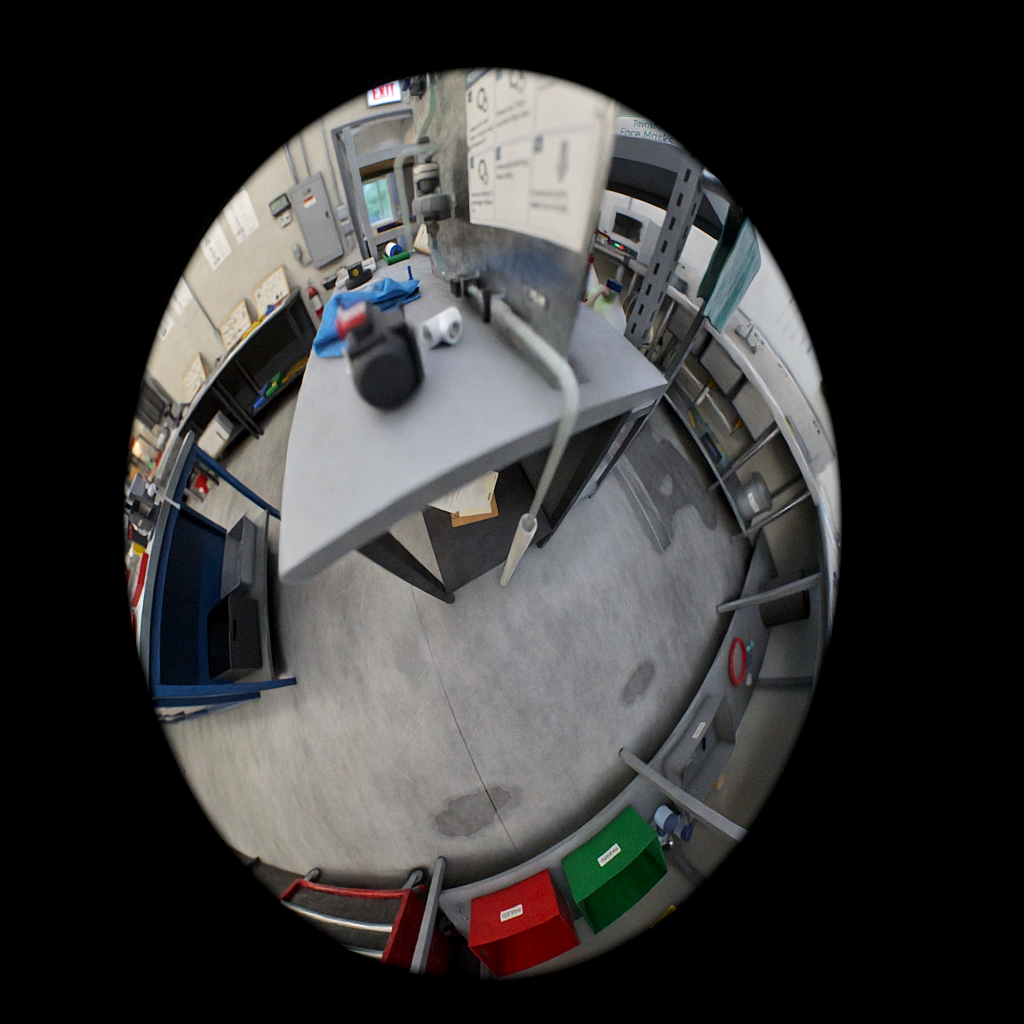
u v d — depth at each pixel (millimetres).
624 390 237
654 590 984
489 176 118
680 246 123
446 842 572
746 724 410
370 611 991
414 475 189
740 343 634
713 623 860
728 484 1014
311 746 699
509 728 803
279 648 879
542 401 221
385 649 929
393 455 198
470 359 251
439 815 635
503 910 262
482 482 935
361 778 676
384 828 576
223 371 834
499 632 960
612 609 969
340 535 174
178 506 266
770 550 796
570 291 139
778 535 696
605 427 408
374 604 1004
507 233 159
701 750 468
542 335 204
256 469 1404
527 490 925
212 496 1357
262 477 1356
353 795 630
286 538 170
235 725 608
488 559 826
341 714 794
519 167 87
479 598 1016
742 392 646
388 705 833
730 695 529
